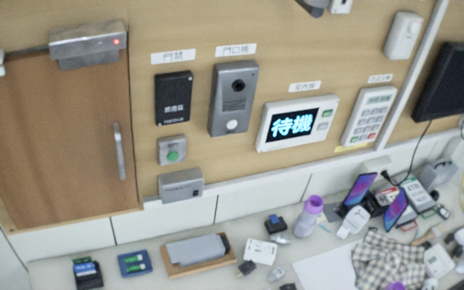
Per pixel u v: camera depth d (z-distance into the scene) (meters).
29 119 0.625
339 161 1.108
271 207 1.246
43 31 0.546
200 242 1.063
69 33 0.542
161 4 0.598
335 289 1.061
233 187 1.003
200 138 0.858
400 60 0.916
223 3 0.639
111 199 0.858
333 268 1.111
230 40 0.701
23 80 0.568
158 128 0.791
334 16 0.743
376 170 1.263
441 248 1.165
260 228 1.190
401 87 0.998
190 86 0.719
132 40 0.626
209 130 0.821
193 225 1.156
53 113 0.639
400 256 1.115
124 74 0.643
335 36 0.784
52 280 0.962
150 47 0.650
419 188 1.355
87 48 0.550
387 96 0.961
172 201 0.915
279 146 0.941
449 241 1.202
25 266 1.007
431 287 1.053
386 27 0.815
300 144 0.968
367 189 1.248
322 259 1.131
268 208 1.244
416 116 1.038
